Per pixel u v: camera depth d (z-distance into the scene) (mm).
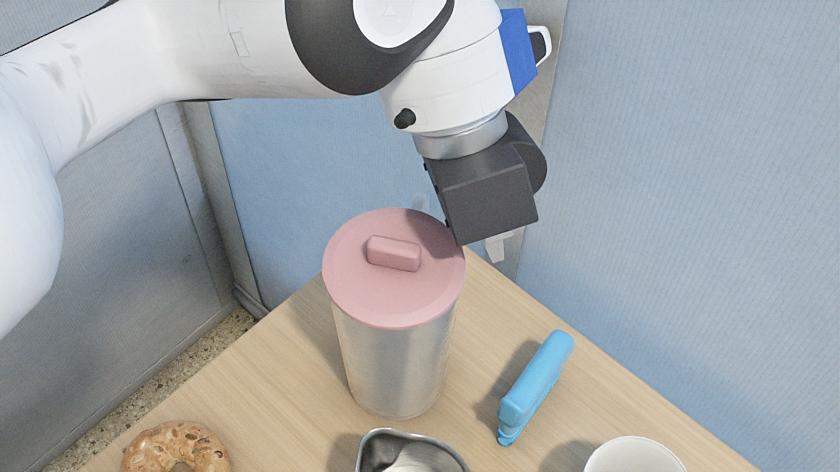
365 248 558
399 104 497
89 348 1322
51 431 1363
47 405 1317
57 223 301
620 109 571
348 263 551
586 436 660
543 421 668
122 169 1154
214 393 677
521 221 503
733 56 477
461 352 705
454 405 675
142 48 435
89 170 1106
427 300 534
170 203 1278
